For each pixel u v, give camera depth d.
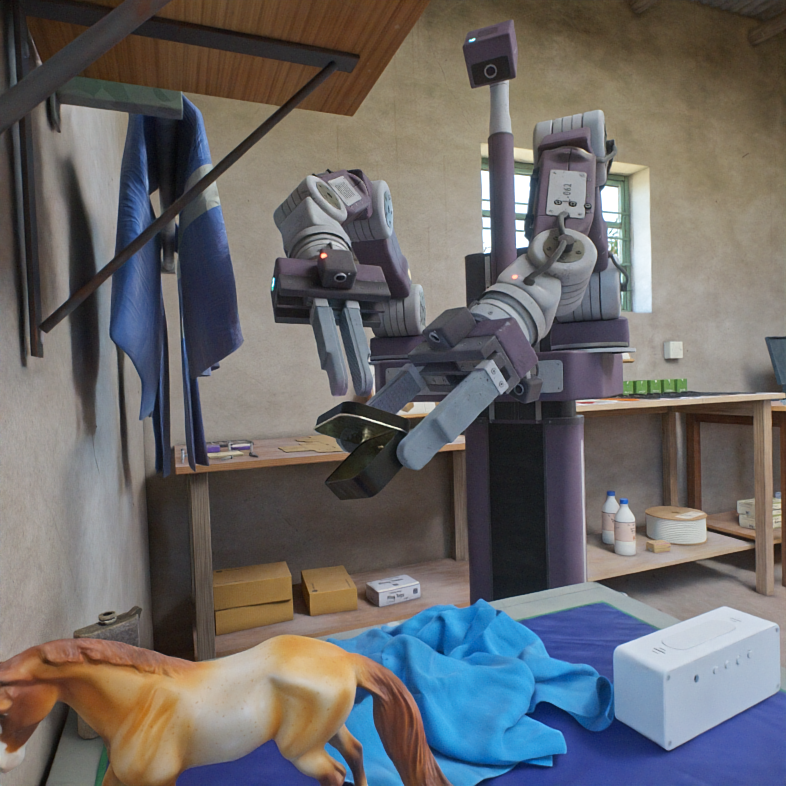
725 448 3.098
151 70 0.499
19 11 0.395
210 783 0.378
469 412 0.426
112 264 0.425
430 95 2.409
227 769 0.392
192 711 0.277
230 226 2.114
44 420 0.465
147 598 1.787
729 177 3.079
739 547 2.457
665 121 2.903
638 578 2.664
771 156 3.201
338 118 2.263
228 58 0.485
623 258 2.992
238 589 1.786
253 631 1.783
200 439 1.165
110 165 1.164
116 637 0.444
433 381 0.532
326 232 0.582
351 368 0.515
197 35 0.445
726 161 3.069
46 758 0.419
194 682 0.283
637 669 0.407
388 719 0.310
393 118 2.349
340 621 1.835
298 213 0.607
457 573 2.248
